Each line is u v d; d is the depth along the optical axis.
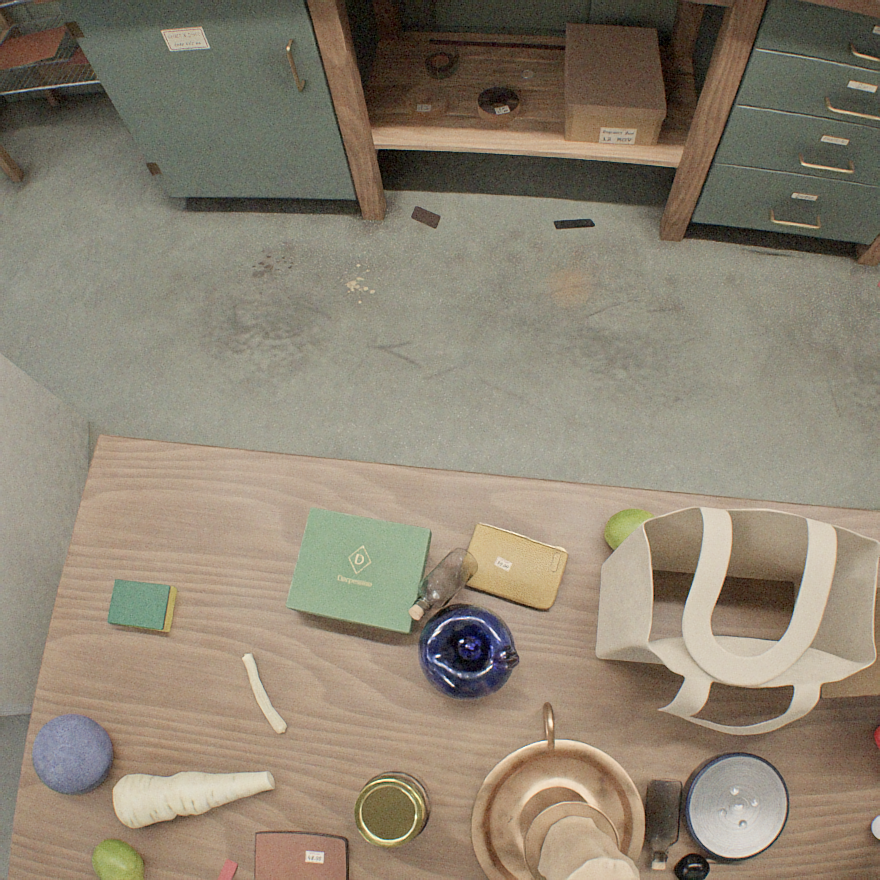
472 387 1.778
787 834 0.716
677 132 1.720
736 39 1.235
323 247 1.969
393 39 1.905
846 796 0.722
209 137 1.714
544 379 1.769
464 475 0.903
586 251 1.891
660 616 0.820
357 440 1.755
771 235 1.865
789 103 1.350
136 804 0.734
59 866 0.766
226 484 0.926
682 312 1.802
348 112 1.595
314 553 0.832
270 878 0.734
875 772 0.727
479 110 1.755
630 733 0.777
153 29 1.384
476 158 2.037
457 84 1.825
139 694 0.838
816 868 0.697
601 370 1.764
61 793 0.800
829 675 0.597
